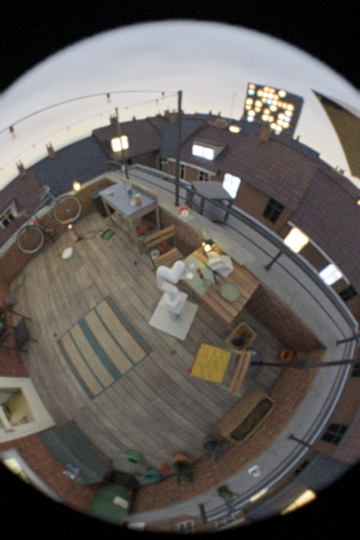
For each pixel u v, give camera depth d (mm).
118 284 2173
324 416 888
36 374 1256
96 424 1089
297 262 1107
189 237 1983
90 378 1447
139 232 2175
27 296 1917
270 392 1359
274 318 1619
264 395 1120
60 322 1787
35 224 1806
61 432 651
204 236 1692
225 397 1433
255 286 1413
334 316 1935
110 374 1520
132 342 1766
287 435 565
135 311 1983
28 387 985
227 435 896
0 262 1522
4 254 1552
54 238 2618
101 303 2002
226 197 2332
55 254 2440
